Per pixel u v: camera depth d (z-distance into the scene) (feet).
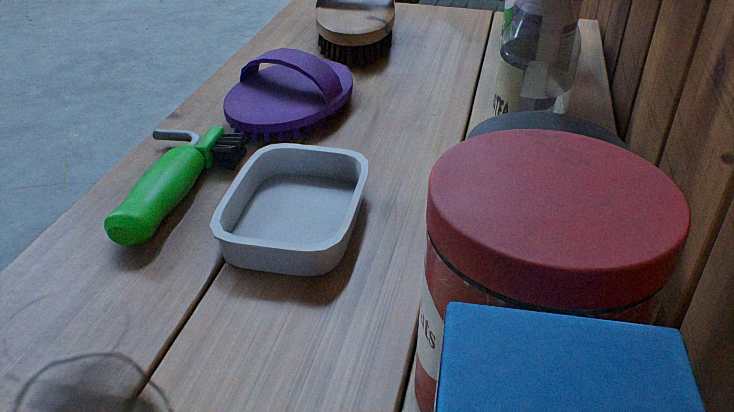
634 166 0.900
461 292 0.818
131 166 1.673
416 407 1.066
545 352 0.605
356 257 1.382
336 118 1.907
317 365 1.136
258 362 1.140
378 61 2.266
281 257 1.301
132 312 1.238
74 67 6.410
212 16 7.698
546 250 0.744
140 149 1.745
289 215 1.482
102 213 1.501
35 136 5.257
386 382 1.108
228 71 2.178
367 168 1.517
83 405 1.061
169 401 1.069
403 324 1.221
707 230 1.039
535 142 0.952
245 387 1.095
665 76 1.457
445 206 0.814
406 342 1.184
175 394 1.081
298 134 1.795
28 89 5.982
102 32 7.215
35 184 4.677
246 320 1.224
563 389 0.570
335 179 1.610
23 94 5.894
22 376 1.108
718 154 1.038
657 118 1.476
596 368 0.590
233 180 1.624
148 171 1.505
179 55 6.697
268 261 1.314
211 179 1.627
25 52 6.711
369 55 2.224
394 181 1.630
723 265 0.947
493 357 0.599
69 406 1.057
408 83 2.117
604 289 0.732
